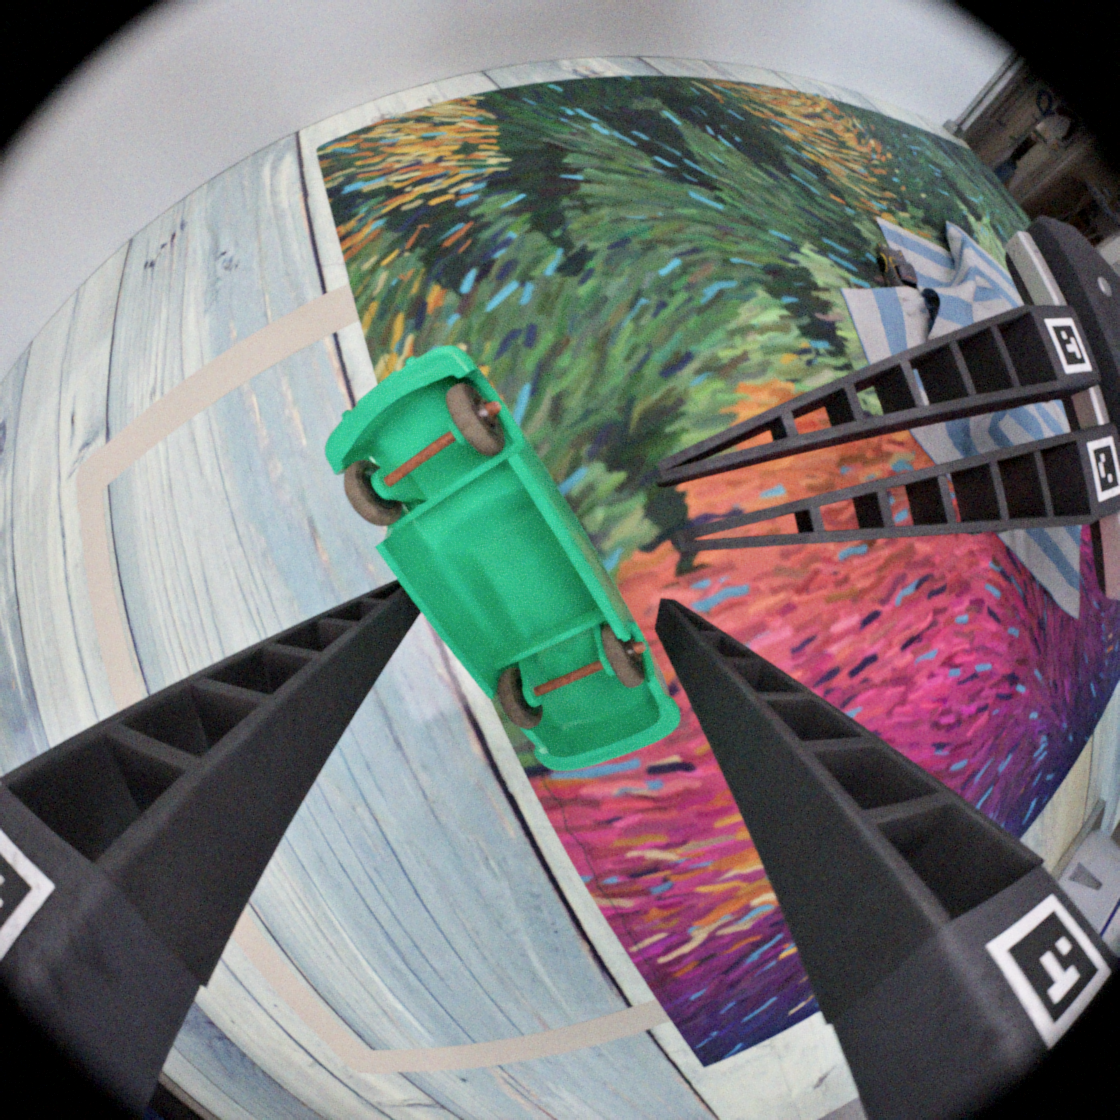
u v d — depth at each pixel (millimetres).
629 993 197
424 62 214
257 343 217
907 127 277
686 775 208
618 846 204
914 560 221
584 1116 181
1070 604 224
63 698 193
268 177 229
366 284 220
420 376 79
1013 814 212
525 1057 189
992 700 218
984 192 277
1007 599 224
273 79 161
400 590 97
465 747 206
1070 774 218
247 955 186
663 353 223
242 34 95
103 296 217
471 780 205
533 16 187
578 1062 189
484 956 197
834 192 244
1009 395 54
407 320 220
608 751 106
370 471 89
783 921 203
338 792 202
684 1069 190
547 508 83
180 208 225
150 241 222
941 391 68
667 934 200
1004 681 219
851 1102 298
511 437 89
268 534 210
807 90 267
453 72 238
